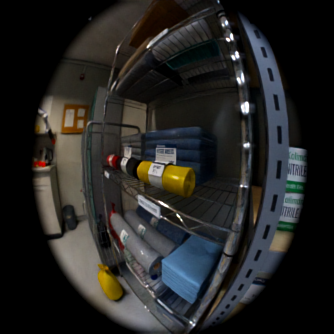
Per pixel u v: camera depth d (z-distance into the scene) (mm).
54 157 978
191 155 378
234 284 111
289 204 93
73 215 1130
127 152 673
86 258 763
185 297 281
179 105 762
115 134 1339
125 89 604
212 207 614
